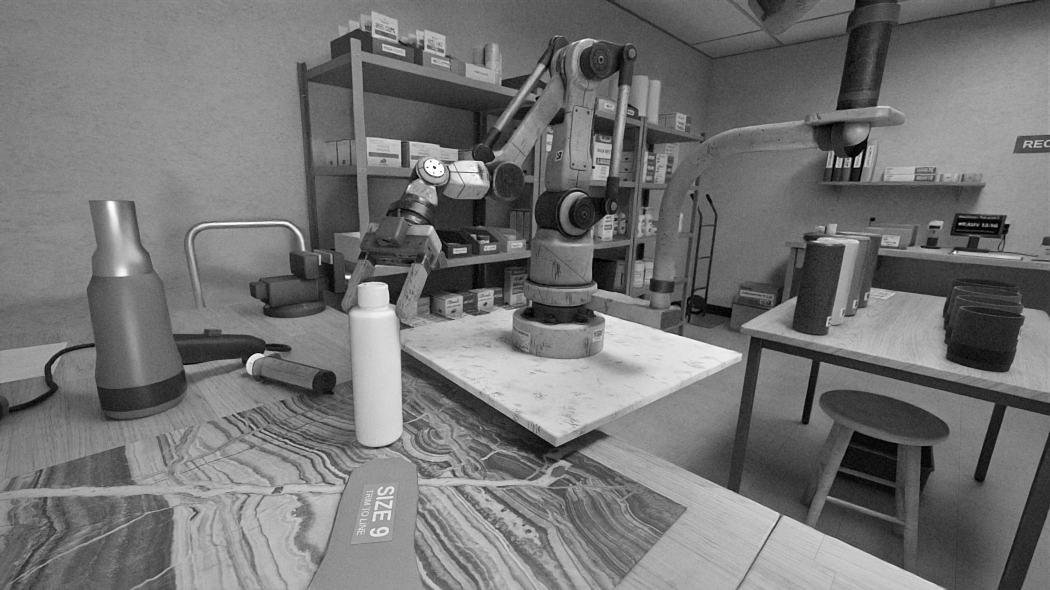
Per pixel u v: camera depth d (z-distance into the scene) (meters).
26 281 1.336
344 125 1.914
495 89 1.876
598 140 2.526
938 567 1.467
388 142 1.639
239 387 0.602
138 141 1.457
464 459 0.452
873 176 3.486
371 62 1.488
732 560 0.337
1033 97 2.886
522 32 2.519
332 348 0.755
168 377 0.530
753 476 1.919
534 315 0.682
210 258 1.656
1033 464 2.062
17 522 0.354
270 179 1.750
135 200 1.478
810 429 2.323
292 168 1.799
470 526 0.362
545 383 0.558
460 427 0.513
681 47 3.776
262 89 1.677
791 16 0.372
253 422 0.512
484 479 0.422
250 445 0.467
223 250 1.681
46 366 0.637
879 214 3.509
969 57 3.057
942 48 3.141
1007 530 1.641
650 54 3.465
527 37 2.552
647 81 2.784
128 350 0.500
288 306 0.930
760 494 1.804
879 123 0.379
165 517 0.363
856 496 1.807
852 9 3.037
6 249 1.297
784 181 3.932
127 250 0.495
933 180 3.078
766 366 3.173
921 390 2.838
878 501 1.781
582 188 0.645
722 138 0.480
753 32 3.492
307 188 1.840
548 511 0.382
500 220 2.657
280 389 0.599
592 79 0.609
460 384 0.568
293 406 0.551
